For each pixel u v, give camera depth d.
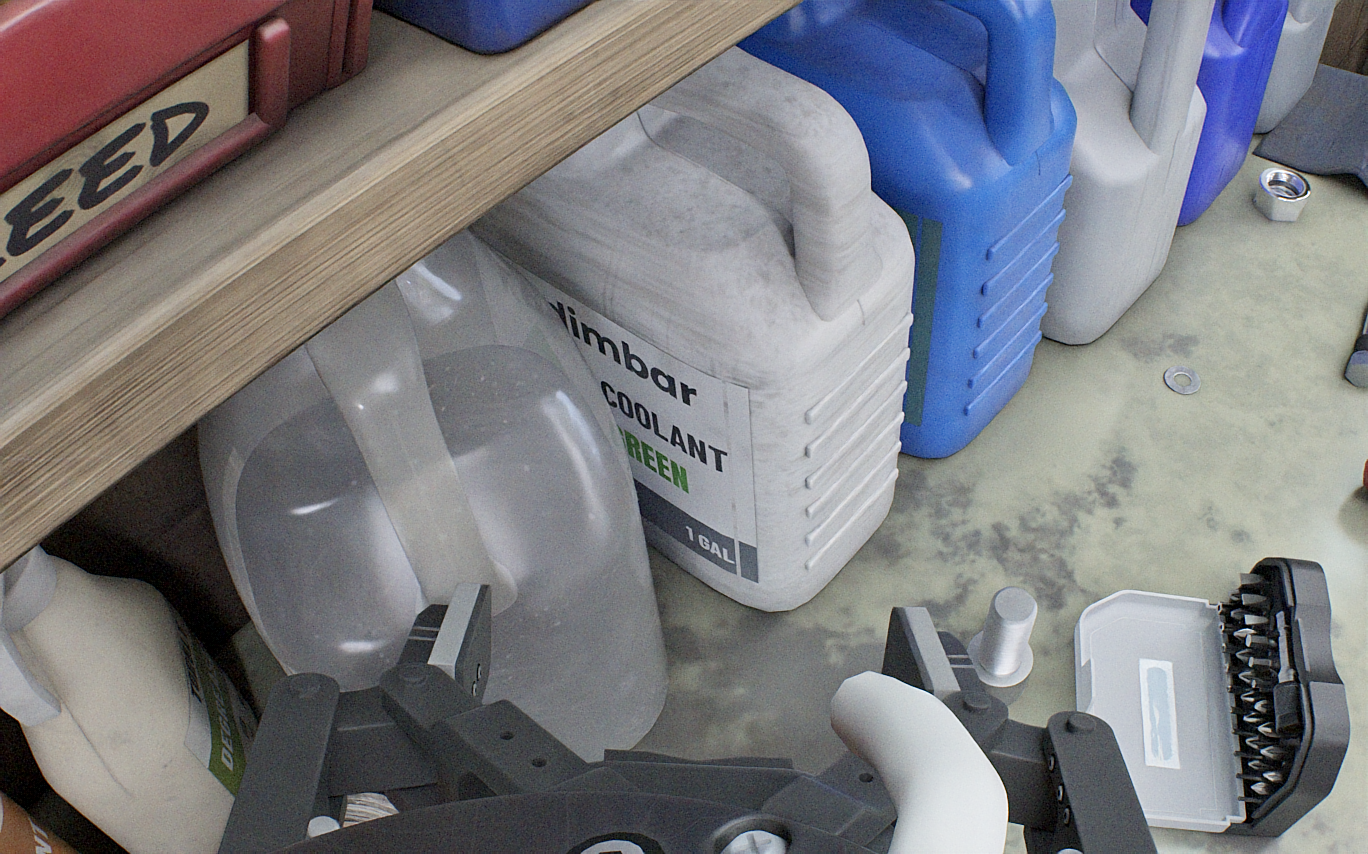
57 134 0.119
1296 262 0.702
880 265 0.457
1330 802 0.485
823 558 0.554
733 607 0.577
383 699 0.204
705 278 0.440
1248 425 0.624
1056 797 0.204
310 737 0.187
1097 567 0.575
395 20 0.174
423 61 0.166
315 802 0.173
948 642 0.244
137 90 0.124
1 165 0.115
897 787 0.062
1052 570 0.577
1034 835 0.206
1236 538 0.579
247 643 0.582
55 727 0.397
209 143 0.147
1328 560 0.565
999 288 0.543
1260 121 0.771
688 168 0.468
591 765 0.189
